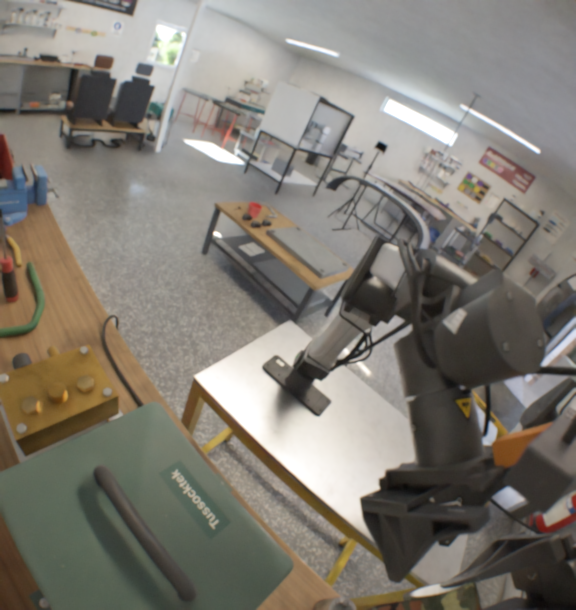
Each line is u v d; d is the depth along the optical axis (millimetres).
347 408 821
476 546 1442
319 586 379
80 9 3308
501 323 160
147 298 1939
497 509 1717
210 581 237
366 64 4982
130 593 199
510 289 172
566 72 1443
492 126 4275
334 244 4008
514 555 187
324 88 7226
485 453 201
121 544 229
